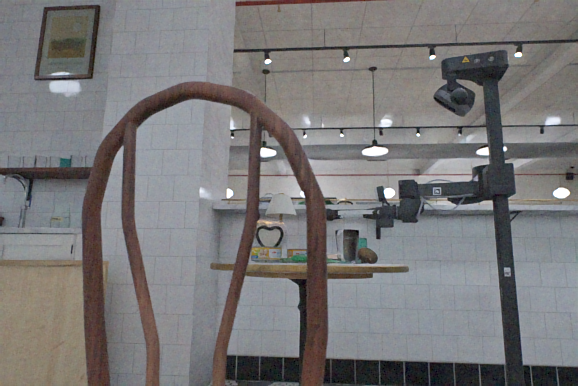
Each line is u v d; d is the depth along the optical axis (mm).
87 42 2679
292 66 5069
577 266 2178
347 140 8110
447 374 2127
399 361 2158
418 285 2229
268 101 6190
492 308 2175
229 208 2194
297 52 4728
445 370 2131
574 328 2123
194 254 1910
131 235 489
